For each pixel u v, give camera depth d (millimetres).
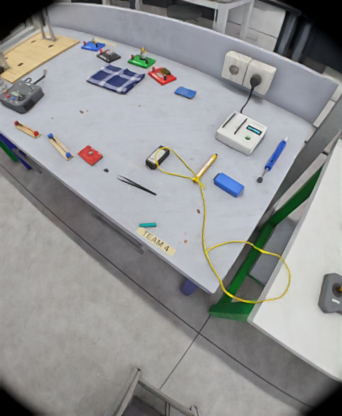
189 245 507
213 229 524
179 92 732
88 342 1097
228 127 625
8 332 1100
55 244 1332
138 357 1069
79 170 601
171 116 692
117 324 1139
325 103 607
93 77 776
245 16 1181
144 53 802
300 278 472
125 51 881
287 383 998
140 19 761
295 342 415
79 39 953
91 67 829
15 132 673
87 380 1014
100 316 1156
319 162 1616
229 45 657
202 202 556
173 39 758
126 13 769
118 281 1238
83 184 580
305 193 877
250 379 1017
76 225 1388
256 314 442
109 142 645
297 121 691
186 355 1074
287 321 433
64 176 592
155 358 1068
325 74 1483
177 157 619
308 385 984
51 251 1312
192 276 477
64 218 1409
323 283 458
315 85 587
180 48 774
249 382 1011
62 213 1425
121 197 563
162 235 518
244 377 1022
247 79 673
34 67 836
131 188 575
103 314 1160
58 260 1288
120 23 827
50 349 1074
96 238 1350
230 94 745
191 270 482
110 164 609
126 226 528
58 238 1349
